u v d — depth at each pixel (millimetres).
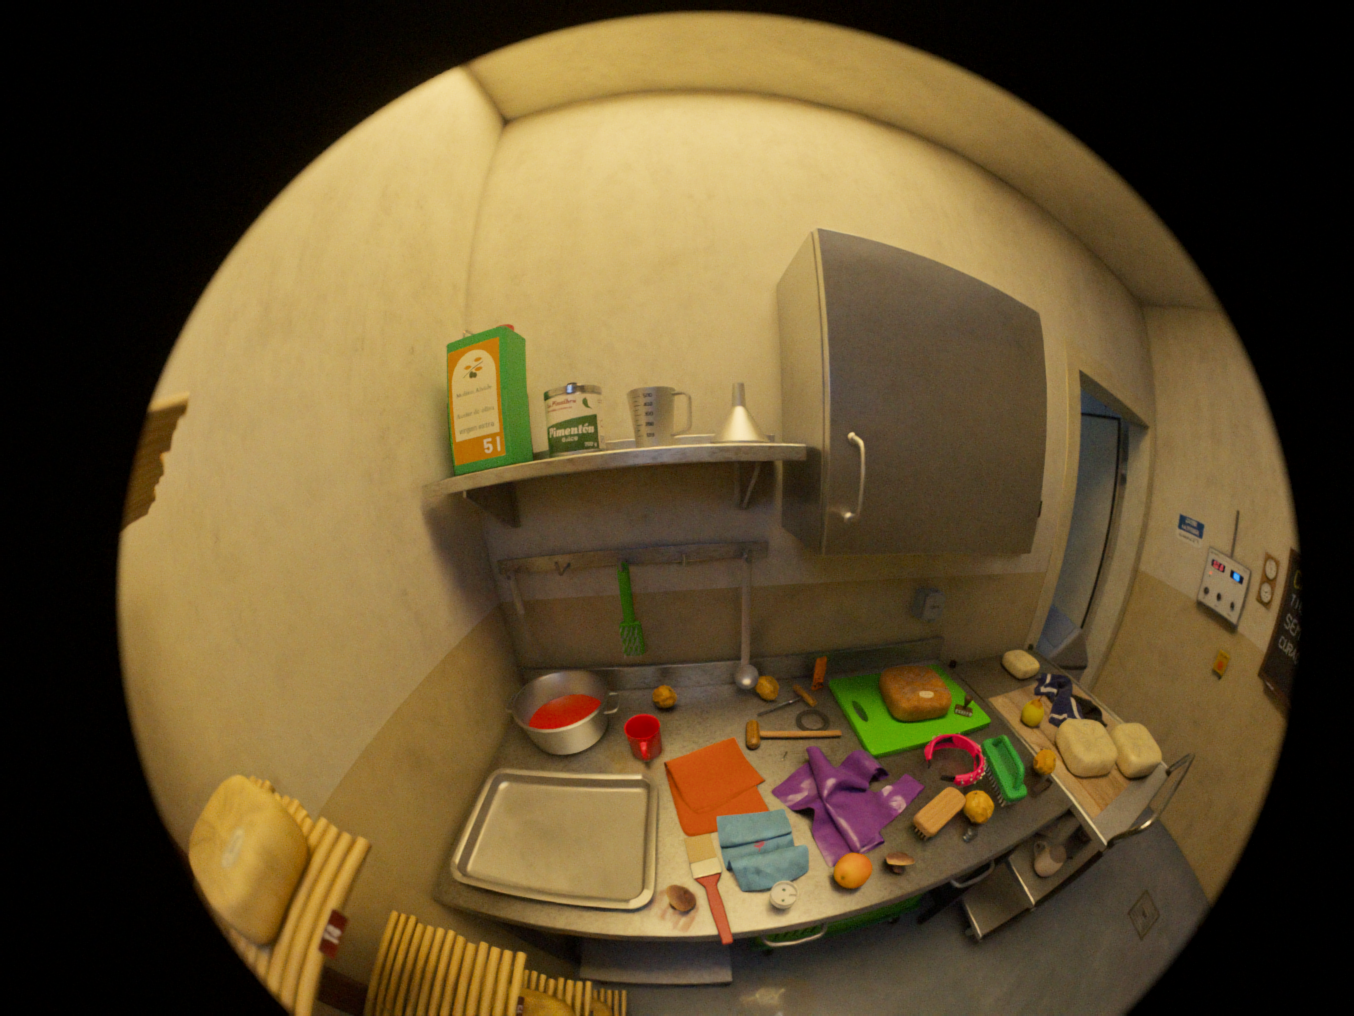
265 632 195
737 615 945
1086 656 1191
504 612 893
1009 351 432
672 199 479
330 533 318
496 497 695
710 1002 654
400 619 486
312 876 79
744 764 716
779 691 965
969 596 982
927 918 770
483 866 451
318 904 64
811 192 469
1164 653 817
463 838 475
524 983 336
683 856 524
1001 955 527
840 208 490
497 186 370
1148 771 357
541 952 620
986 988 424
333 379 256
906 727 755
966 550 609
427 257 339
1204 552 501
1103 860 619
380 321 307
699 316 633
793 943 420
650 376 687
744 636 891
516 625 912
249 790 69
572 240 510
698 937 384
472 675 711
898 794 590
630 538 839
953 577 948
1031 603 1025
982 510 575
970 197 388
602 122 294
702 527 841
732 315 636
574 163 378
